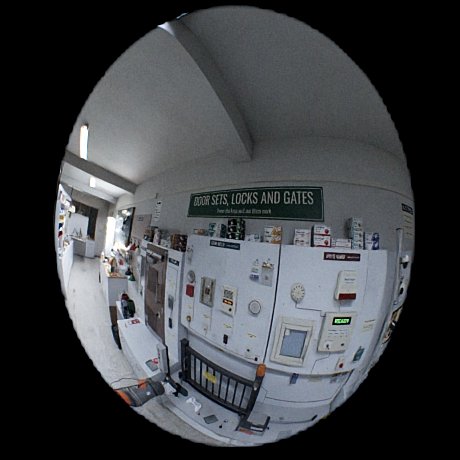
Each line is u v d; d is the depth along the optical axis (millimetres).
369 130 534
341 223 776
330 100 563
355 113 512
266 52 423
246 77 624
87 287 1820
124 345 976
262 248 894
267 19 178
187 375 850
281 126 982
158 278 1354
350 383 313
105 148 1170
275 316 766
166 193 1788
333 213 818
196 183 1531
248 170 1224
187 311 1103
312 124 846
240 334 846
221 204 1296
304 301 701
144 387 334
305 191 945
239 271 941
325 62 314
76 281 1492
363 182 682
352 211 738
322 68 371
